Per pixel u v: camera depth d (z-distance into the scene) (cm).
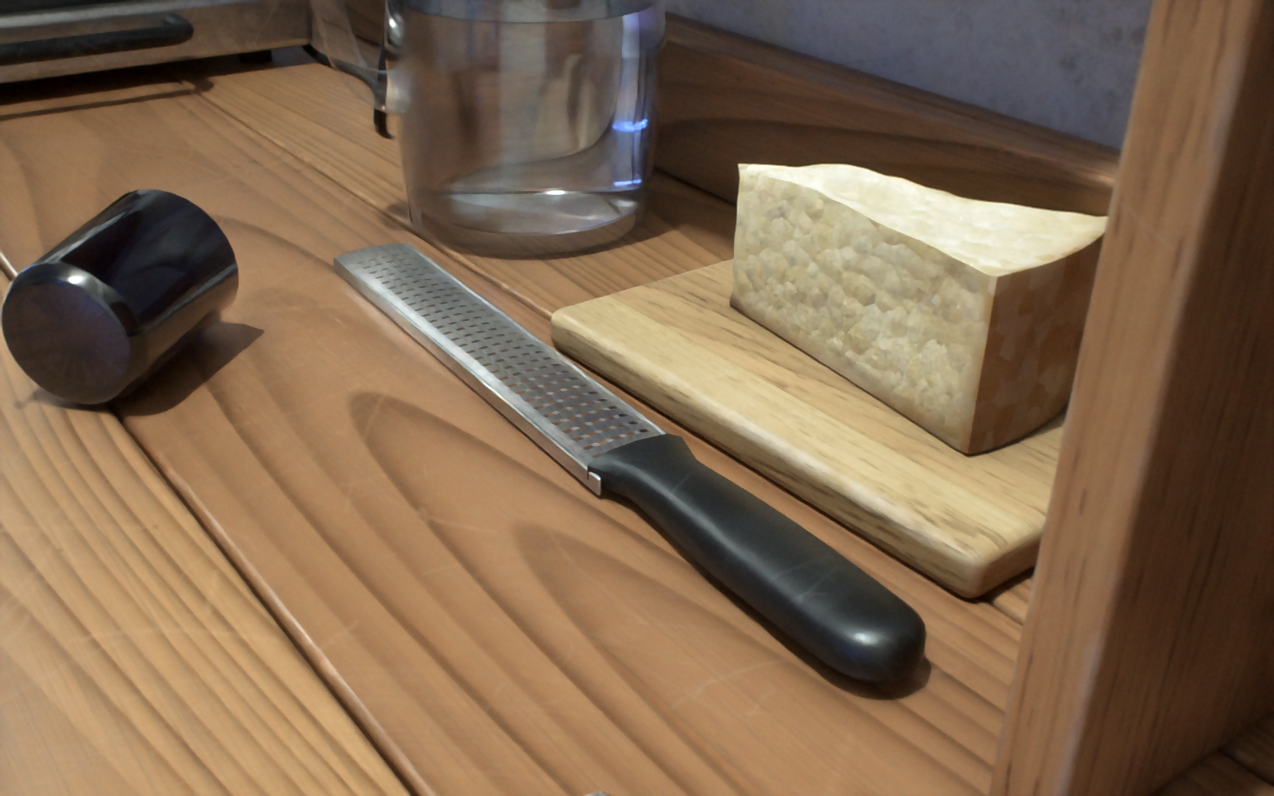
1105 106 49.8
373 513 39.3
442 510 39.5
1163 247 21.6
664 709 32.0
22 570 36.4
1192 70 20.4
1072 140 50.3
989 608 35.9
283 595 35.7
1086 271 39.6
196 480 40.7
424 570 36.8
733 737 31.2
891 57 57.7
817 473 39.3
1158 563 25.0
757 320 47.8
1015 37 52.2
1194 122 20.6
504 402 44.2
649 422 43.0
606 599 35.8
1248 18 19.5
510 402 44.0
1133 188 21.7
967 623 35.3
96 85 80.1
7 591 35.6
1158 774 29.4
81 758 30.1
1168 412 22.8
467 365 46.6
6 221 59.8
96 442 42.6
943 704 32.4
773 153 60.3
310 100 78.2
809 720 31.8
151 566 36.7
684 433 44.0
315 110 76.4
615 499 40.3
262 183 65.1
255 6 81.7
